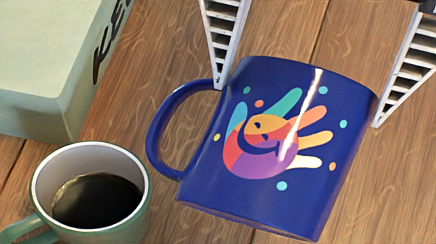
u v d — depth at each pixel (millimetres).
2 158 702
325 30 774
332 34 773
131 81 741
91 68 688
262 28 773
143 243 672
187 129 721
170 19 774
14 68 614
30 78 610
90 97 715
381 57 763
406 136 726
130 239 631
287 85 445
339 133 447
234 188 434
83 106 699
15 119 671
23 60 617
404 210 693
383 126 729
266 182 433
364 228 684
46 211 630
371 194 699
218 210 434
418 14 411
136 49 757
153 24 771
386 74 755
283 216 433
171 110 500
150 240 673
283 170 435
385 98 444
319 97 443
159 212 685
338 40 770
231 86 468
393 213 691
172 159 707
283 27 774
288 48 764
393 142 722
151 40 762
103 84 739
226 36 459
